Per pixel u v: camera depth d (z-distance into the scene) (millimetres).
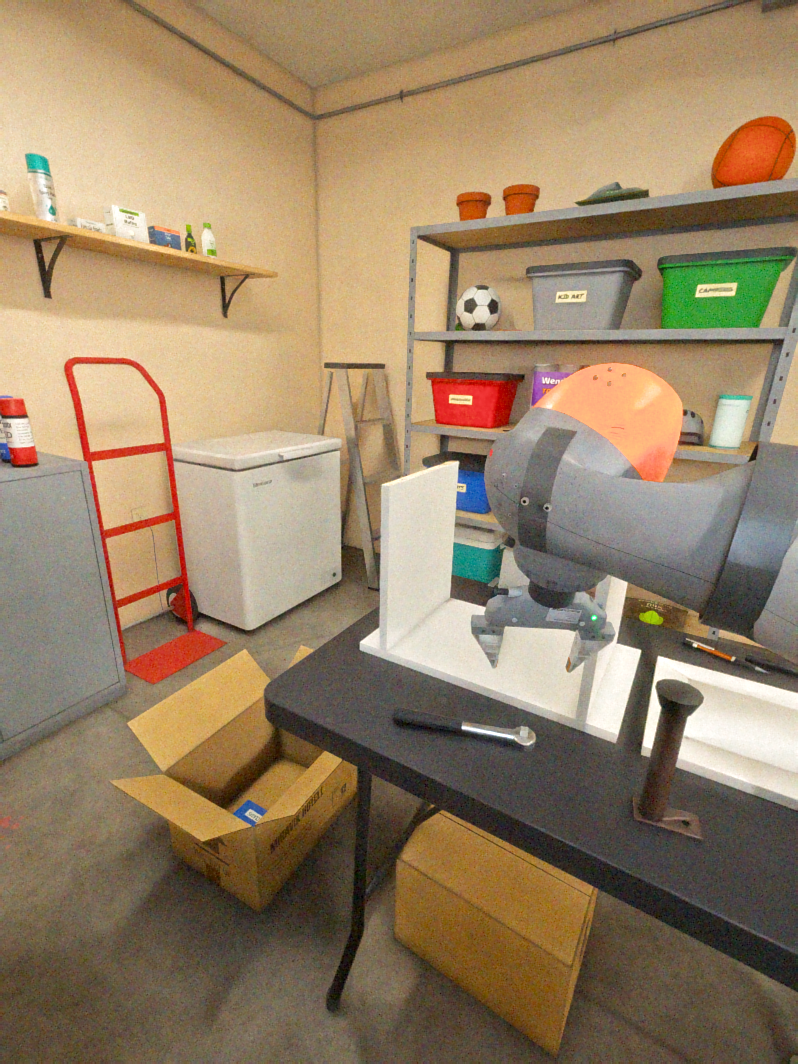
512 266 2525
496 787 639
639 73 2089
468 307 2380
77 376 2053
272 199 2710
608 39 2098
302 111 2753
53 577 1657
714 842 576
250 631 2426
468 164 2506
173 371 2404
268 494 2281
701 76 1998
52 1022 1015
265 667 2149
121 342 2175
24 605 1600
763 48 1896
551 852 585
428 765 670
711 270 1838
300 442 2482
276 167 2695
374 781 1586
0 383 1842
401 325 2913
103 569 1794
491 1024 1023
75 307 2002
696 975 1116
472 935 1016
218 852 1224
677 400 412
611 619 770
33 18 1746
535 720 759
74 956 1121
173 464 2151
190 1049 978
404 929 1133
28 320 1879
